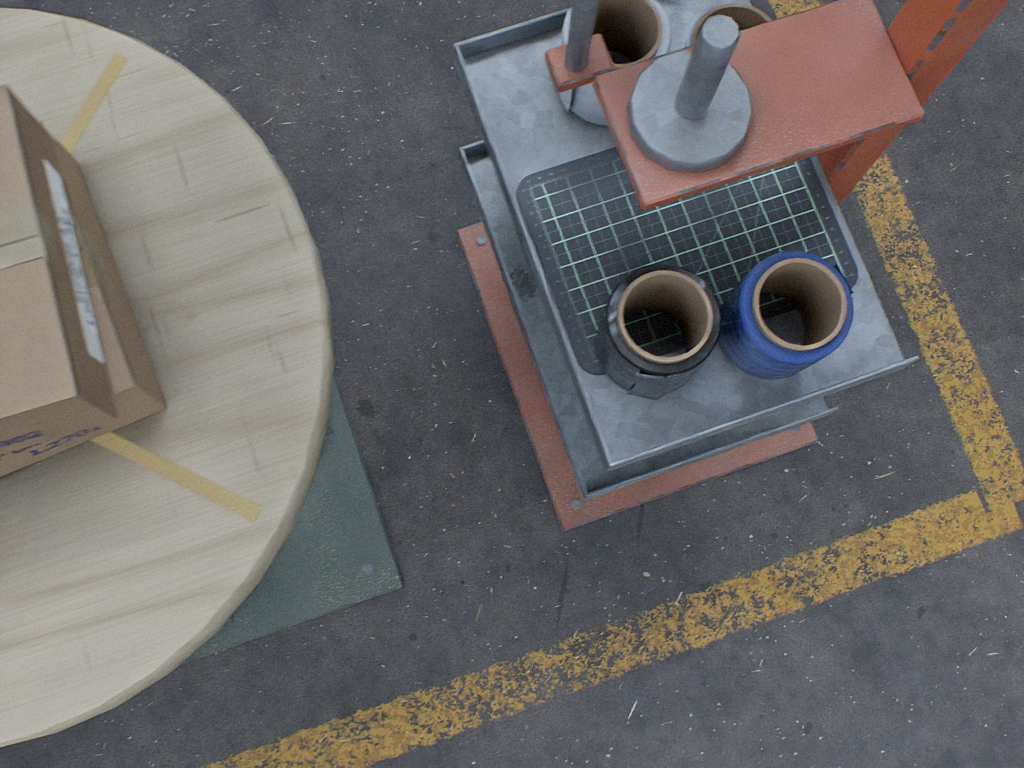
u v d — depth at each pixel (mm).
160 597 836
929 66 934
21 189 723
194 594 837
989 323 1720
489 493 1657
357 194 1750
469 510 1651
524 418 1669
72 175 859
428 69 1795
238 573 840
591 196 1157
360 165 1760
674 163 905
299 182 1753
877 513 1658
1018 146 1782
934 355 1708
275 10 1813
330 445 1656
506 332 1695
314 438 866
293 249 893
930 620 1627
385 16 1813
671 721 1593
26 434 738
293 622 1603
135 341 841
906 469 1672
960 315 1722
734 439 1374
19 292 708
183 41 1800
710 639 1617
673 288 1051
